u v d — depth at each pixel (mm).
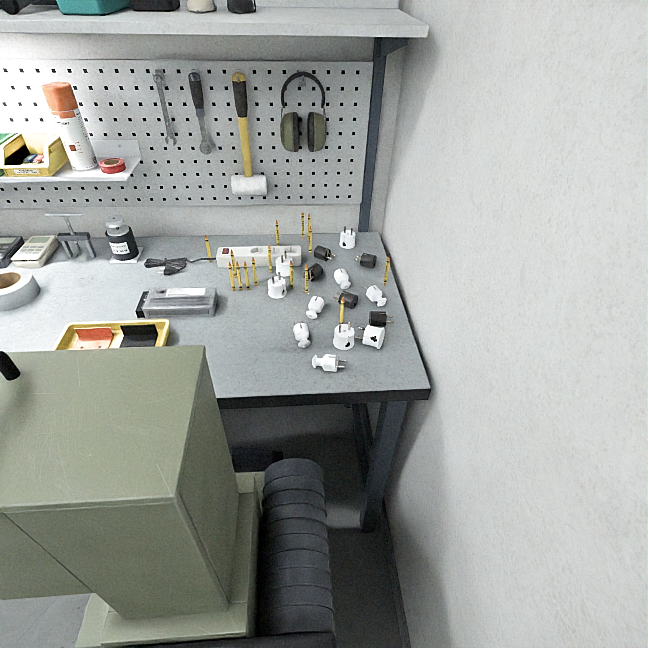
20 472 407
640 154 365
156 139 1149
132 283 1150
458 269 777
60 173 1081
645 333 366
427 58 909
